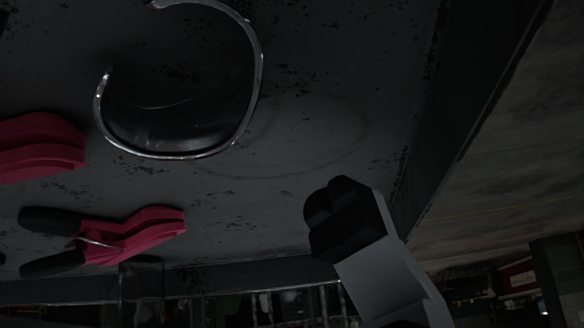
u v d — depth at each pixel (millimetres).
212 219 241
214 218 239
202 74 111
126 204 203
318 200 106
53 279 381
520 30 63
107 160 154
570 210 4484
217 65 108
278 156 167
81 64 100
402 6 94
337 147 165
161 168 166
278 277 354
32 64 97
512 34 66
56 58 96
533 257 6516
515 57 67
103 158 152
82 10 83
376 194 106
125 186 180
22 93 107
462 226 4386
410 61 115
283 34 100
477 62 84
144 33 93
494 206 3714
